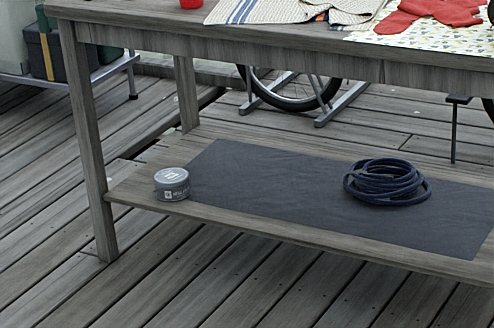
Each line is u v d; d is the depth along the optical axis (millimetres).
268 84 4425
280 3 2662
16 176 3822
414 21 2480
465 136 3832
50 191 3692
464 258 2659
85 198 3625
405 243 2746
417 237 2768
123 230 3405
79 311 3002
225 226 2922
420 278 3020
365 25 2473
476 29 2399
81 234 3402
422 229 2803
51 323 2959
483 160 3648
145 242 3323
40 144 4060
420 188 3009
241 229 2896
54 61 4060
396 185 2933
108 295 3065
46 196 3660
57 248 3333
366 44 2384
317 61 2521
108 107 4338
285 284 3044
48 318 2982
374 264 3103
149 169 3257
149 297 3039
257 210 2967
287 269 3116
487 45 2303
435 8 2535
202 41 2673
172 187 3029
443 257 2672
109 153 3936
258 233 2870
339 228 2842
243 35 2549
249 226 2891
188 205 3027
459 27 2420
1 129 4220
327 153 3260
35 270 3223
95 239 3212
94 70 4165
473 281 2575
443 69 2358
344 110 4125
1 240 3407
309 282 3046
